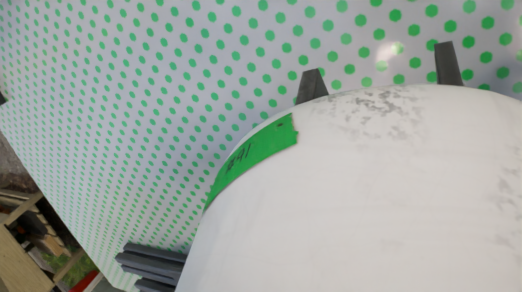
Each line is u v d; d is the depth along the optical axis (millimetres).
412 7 156
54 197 455
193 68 230
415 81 177
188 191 315
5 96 355
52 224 2764
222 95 233
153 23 220
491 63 156
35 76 308
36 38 276
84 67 272
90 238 486
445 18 153
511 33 144
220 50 213
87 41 254
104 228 443
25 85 324
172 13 210
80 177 386
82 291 2741
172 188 323
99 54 257
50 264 3603
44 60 289
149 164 315
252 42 201
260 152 52
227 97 233
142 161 316
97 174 365
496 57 153
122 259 407
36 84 315
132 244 428
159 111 267
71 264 2480
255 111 230
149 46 233
